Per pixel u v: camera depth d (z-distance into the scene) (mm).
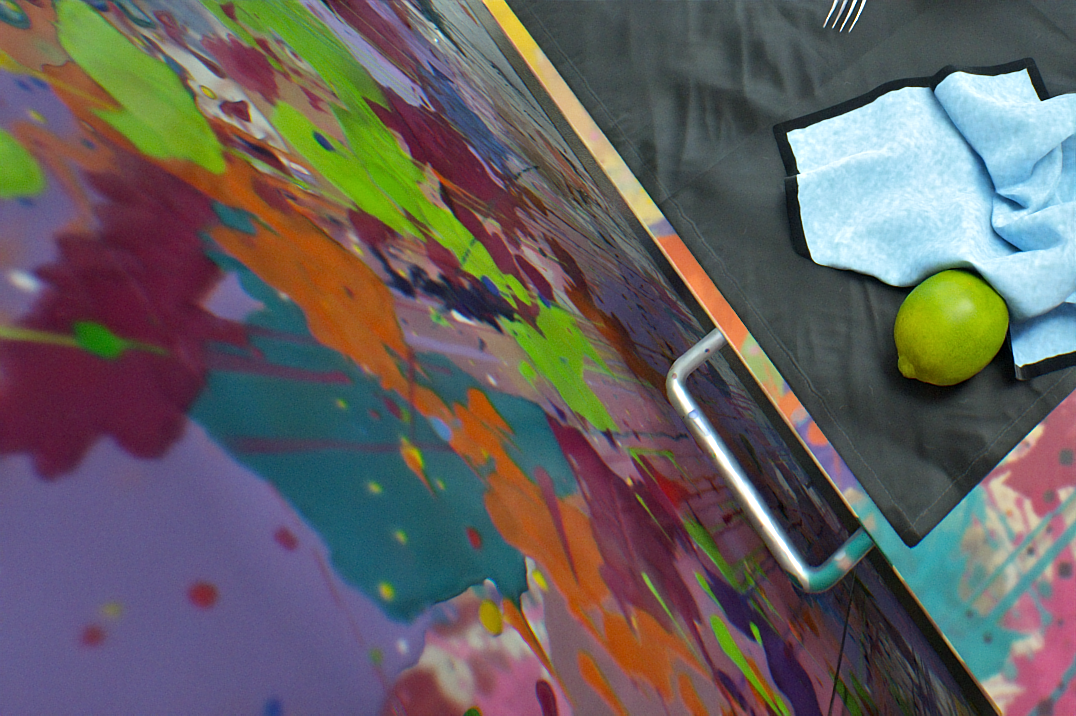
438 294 296
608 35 496
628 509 322
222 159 218
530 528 233
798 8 508
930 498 379
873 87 482
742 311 418
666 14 504
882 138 457
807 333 414
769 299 421
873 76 486
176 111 214
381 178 328
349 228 264
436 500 197
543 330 391
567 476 287
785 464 925
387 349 229
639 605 266
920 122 464
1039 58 494
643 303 779
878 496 379
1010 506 378
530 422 291
